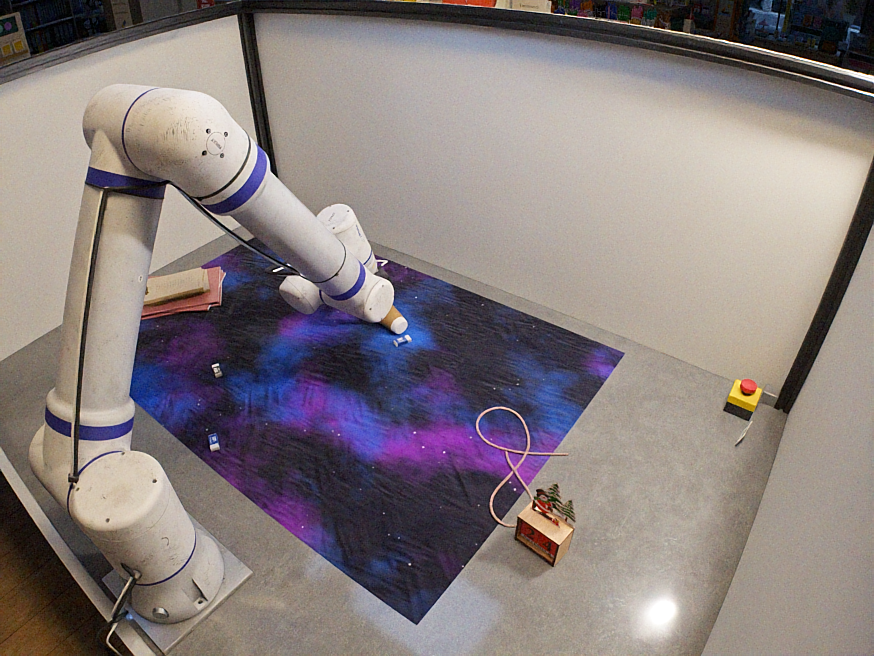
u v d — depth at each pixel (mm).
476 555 1049
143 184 822
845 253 1028
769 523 870
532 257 1603
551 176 1431
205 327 1630
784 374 1289
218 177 782
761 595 658
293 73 1801
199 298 1715
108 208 805
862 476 461
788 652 425
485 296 1715
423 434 1293
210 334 1604
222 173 781
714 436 1252
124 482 829
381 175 1801
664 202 1277
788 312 1210
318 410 1360
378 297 1229
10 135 1334
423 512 1129
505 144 1465
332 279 1107
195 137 722
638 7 3150
